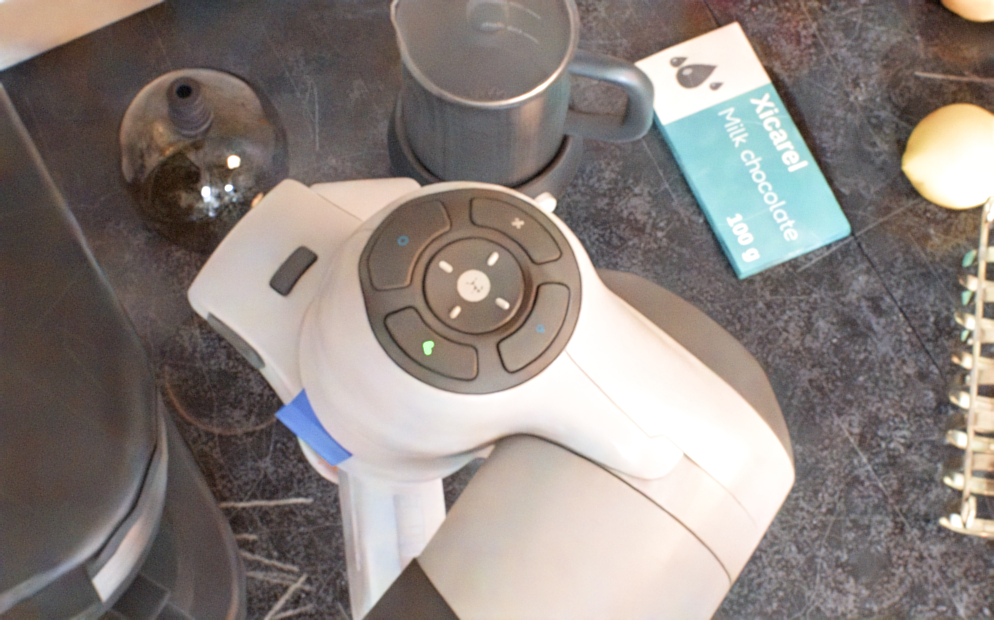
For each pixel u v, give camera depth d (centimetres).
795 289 111.5
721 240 112.2
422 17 104.9
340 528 105.5
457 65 111.0
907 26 118.3
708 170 113.1
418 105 102.3
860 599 104.5
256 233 72.6
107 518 71.3
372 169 113.9
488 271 58.3
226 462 106.8
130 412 72.8
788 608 104.3
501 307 57.9
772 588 104.7
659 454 60.7
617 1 118.6
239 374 108.8
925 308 111.2
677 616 61.4
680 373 61.5
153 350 109.2
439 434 60.9
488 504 62.0
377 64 116.6
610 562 60.1
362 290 58.5
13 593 70.2
